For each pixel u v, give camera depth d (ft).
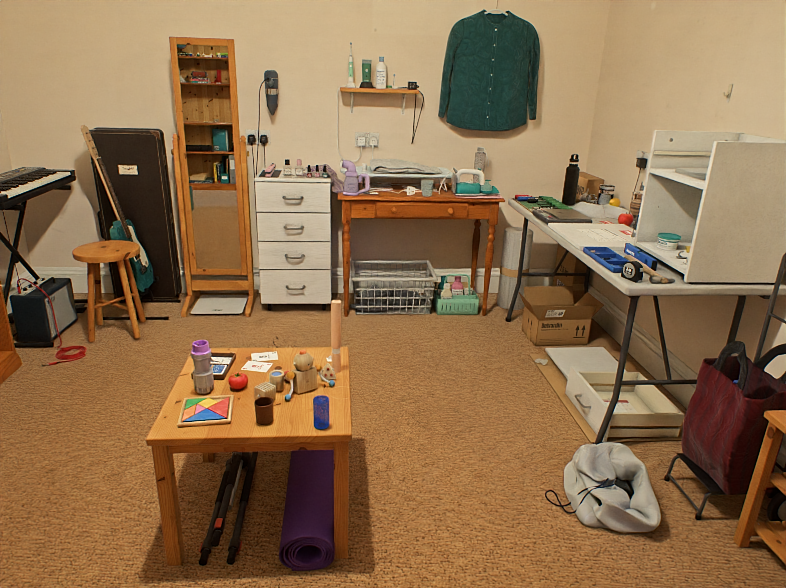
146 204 11.285
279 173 11.080
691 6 8.692
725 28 7.930
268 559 5.765
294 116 11.512
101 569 5.586
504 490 6.845
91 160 10.855
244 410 5.569
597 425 7.930
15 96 10.953
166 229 11.523
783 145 6.139
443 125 11.823
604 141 11.535
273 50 11.060
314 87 11.355
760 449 5.800
